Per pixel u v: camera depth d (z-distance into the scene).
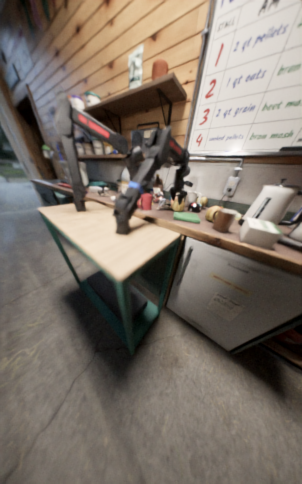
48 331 0.864
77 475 0.463
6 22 1.401
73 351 0.780
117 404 0.615
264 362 0.804
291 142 0.593
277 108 0.573
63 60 1.170
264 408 0.638
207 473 0.485
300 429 0.589
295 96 0.532
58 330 0.874
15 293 1.095
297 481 0.482
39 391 0.630
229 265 0.528
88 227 0.488
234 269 0.522
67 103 0.420
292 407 0.647
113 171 1.441
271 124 0.605
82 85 1.169
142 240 0.426
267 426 0.590
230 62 0.594
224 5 0.533
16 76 1.744
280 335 0.799
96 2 0.810
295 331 0.705
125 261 0.320
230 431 0.571
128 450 0.514
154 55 0.759
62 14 0.980
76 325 0.911
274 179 0.689
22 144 2.550
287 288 0.433
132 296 0.899
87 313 0.992
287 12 0.461
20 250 1.642
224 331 0.741
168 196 1.134
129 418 0.582
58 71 1.267
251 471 0.494
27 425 0.545
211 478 0.477
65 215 0.589
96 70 1.022
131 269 0.295
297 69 0.501
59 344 0.805
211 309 0.721
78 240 0.394
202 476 0.479
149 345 0.838
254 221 0.482
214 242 0.498
